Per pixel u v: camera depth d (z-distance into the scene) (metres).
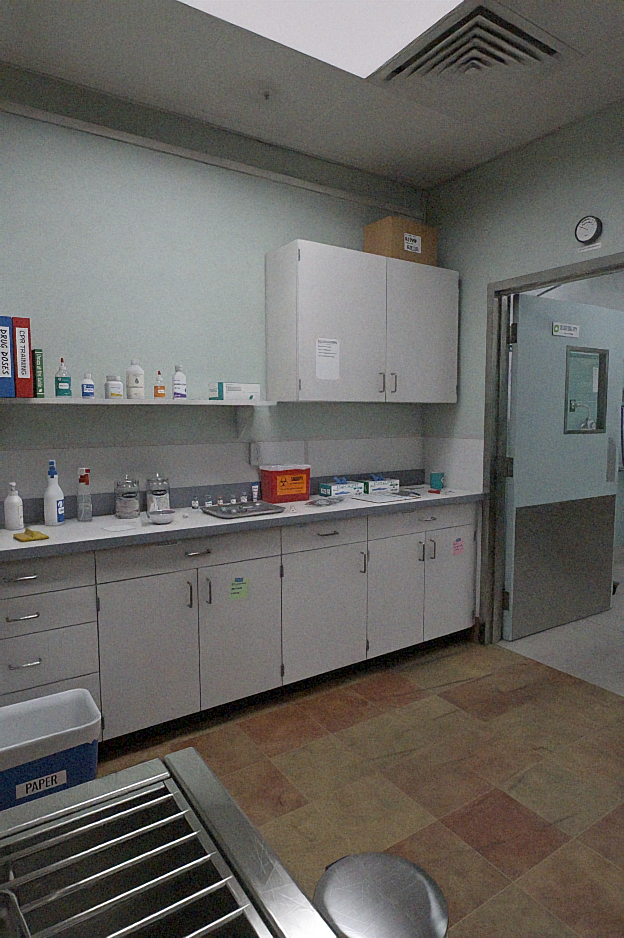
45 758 1.703
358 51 2.126
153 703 2.252
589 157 2.620
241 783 2.057
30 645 1.983
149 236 2.576
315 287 2.707
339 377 2.824
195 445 2.776
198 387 2.762
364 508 2.741
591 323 3.506
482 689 2.758
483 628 3.283
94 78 2.306
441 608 3.149
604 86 2.373
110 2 1.882
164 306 2.639
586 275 2.703
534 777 2.085
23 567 1.952
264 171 2.860
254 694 2.609
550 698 2.667
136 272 2.556
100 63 2.212
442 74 2.280
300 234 3.017
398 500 2.940
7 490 2.332
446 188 3.358
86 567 2.070
